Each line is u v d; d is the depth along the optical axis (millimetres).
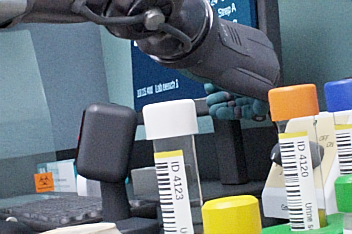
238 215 259
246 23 1039
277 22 1010
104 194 891
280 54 1009
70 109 2104
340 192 284
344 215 384
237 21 1062
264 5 1005
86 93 2123
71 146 2100
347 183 281
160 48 636
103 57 2146
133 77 1437
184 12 625
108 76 2128
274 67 730
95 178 870
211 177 1579
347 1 1129
